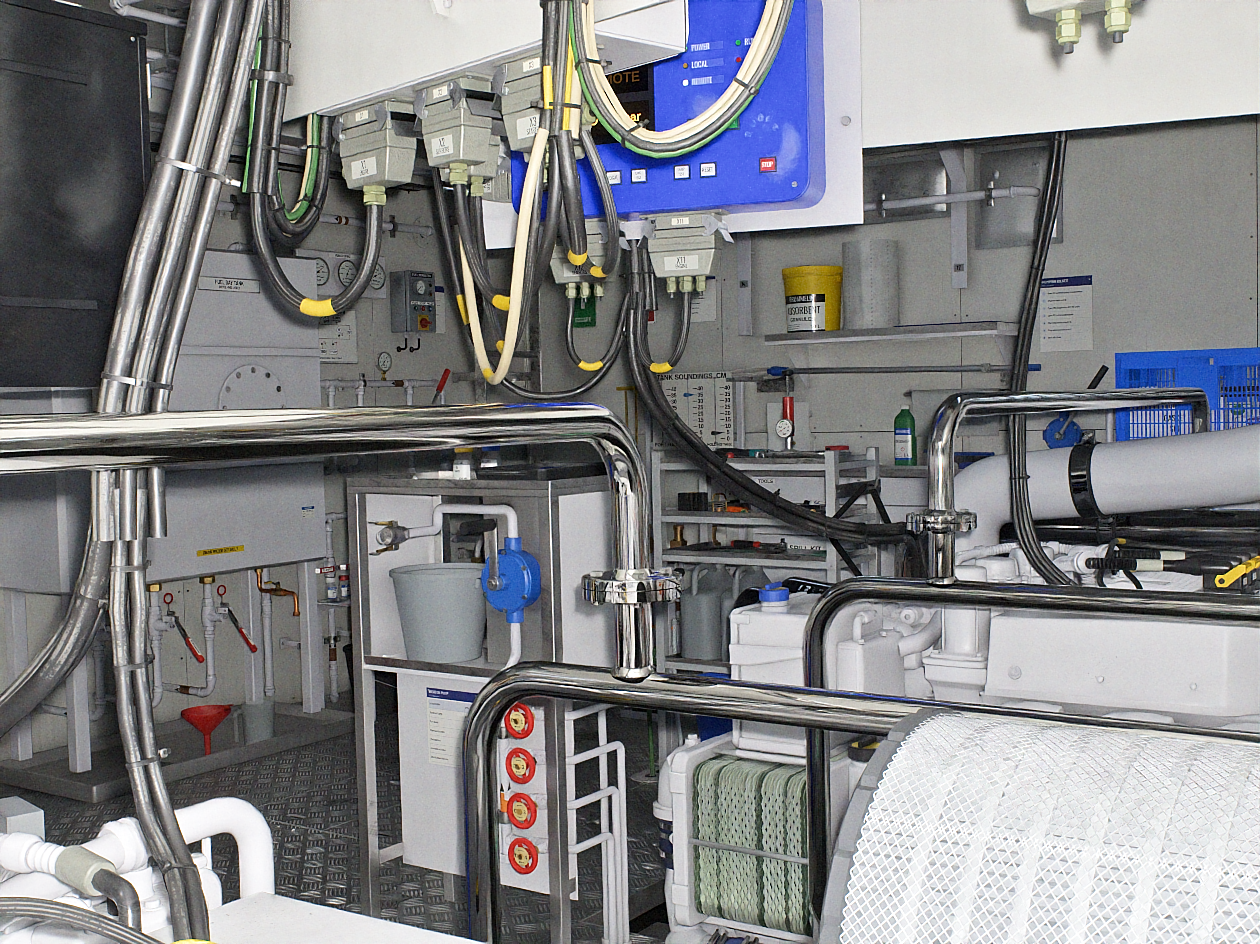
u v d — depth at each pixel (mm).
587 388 2694
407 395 6318
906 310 6045
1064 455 3825
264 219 2075
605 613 3105
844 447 6098
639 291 2623
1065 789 927
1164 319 5462
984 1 2363
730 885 2864
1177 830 868
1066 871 885
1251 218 5270
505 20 1709
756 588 3354
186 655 5517
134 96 2202
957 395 2435
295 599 5294
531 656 3187
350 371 6211
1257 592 2887
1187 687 2640
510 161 2588
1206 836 857
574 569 3013
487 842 1789
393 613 3383
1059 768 944
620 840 3171
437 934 1191
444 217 2676
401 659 3203
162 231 1171
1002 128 2364
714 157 2411
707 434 6584
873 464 4436
